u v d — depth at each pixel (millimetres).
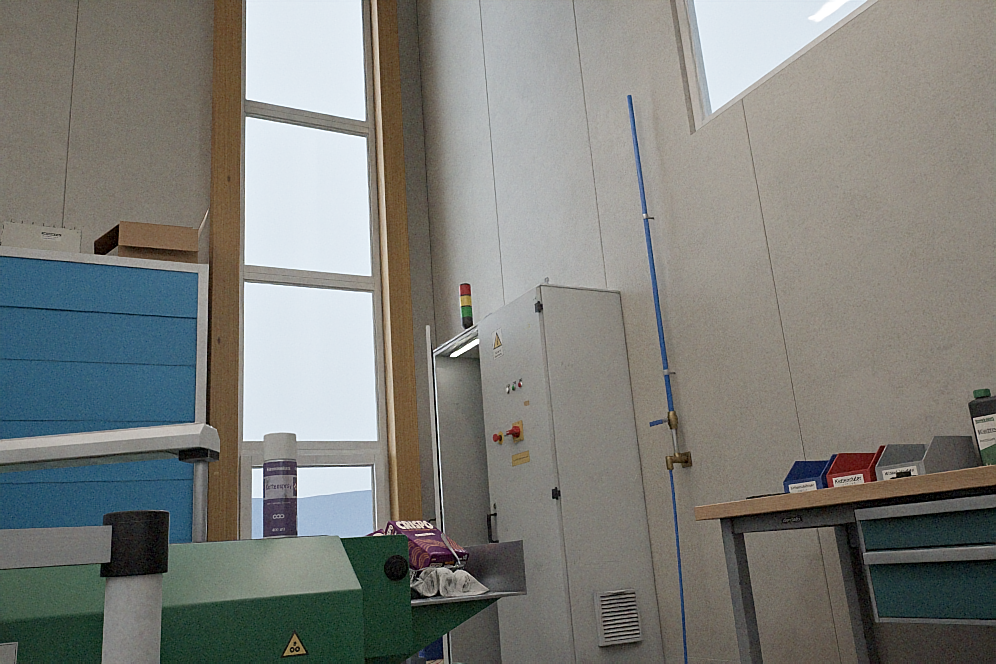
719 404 3220
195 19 5534
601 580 3373
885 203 2617
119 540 929
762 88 3119
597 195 4056
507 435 3724
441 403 4571
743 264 3151
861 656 2505
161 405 4168
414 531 2454
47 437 1854
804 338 2870
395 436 5226
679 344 3450
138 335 4207
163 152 5182
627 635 3329
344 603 1425
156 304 4282
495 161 5062
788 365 2930
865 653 2494
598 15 4146
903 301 2540
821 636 2732
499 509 3808
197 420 4210
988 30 2354
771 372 2994
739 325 3150
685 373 3406
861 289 2677
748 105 3179
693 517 3311
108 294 4186
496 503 3837
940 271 2439
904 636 2469
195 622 1310
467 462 4545
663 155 3620
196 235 4578
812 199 2877
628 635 3330
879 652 2540
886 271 2599
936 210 2461
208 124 5372
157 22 5403
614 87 3983
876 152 2658
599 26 4131
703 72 3545
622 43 3946
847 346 2711
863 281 2672
